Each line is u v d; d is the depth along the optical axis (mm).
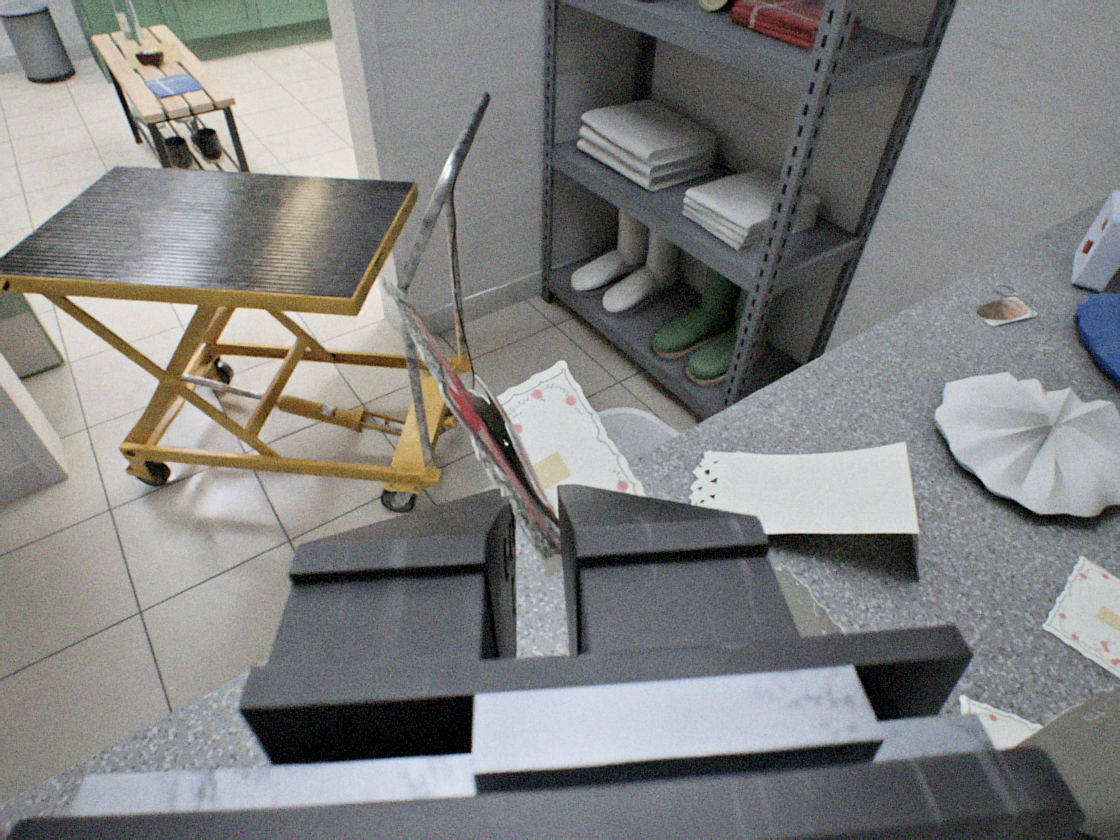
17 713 1245
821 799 59
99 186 1430
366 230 1322
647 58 1920
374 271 1252
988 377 591
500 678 70
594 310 2059
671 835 57
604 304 2040
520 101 1805
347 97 1654
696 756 63
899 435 573
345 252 1263
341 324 2135
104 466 1688
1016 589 467
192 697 1284
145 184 1442
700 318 1897
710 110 1815
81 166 2898
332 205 1391
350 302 1161
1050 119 1180
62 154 2982
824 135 1566
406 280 1144
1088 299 709
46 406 1835
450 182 1039
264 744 72
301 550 87
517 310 2216
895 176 1464
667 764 64
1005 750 62
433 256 1940
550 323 2171
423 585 85
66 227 1306
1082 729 306
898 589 465
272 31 4009
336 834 58
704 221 1570
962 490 531
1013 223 1303
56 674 1303
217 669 1326
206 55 3879
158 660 1333
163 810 65
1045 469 513
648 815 59
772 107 1651
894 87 1387
